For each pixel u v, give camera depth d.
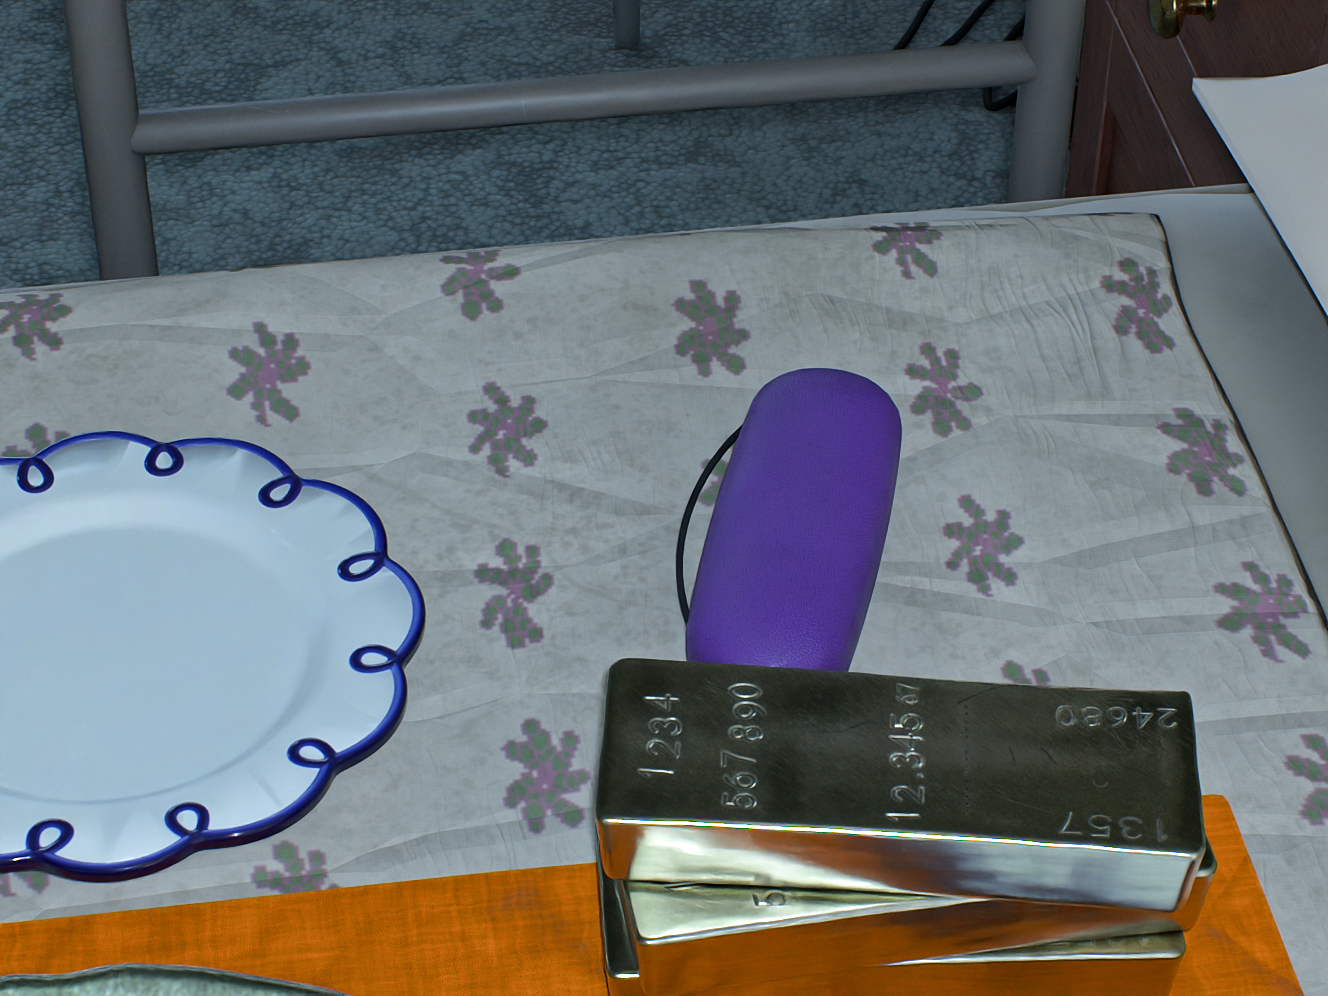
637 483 1.180
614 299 1.254
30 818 1.027
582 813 1.055
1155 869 0.924
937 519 1.166
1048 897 0.939
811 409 1.152
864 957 0.957
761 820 0.926
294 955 1.006
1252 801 1.061
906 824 0.925
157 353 1.226
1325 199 1.195
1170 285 1.271
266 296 1.246
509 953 1.007
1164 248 1.286
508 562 1.146
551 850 1.042
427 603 1.130
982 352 1.240
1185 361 1.238
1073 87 1.360
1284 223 1.208
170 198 2.328
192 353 1.226
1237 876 1.035
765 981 0.969
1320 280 1.180
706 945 0.937
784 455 1.134
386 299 1.248
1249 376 1.236
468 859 1.039
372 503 1.169
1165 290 1.268
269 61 2.463
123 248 1.334
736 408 1.213
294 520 1.137
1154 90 1.803
